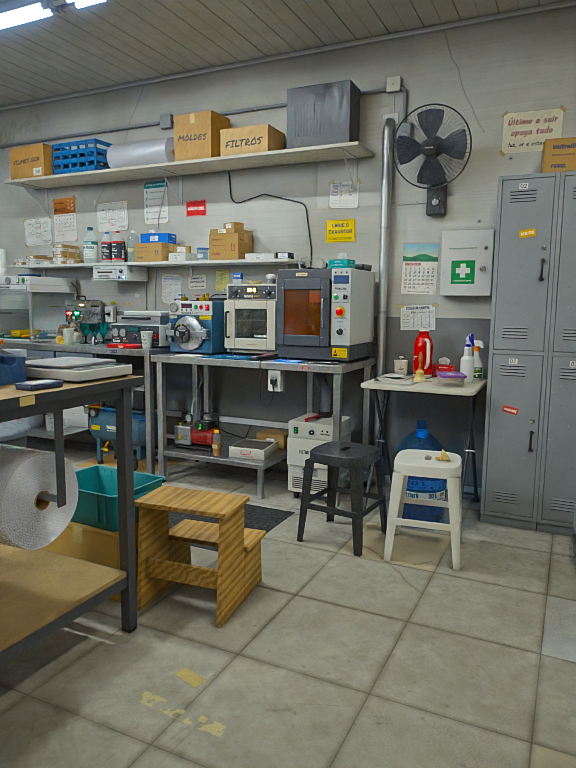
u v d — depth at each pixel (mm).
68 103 4547
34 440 4915
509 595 2377
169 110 4169
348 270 3230
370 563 2657
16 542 1739
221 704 1716
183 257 4017
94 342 4058
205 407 4219
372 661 1929
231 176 4019
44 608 1797
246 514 3242
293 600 2319
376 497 3001
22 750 1532
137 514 2379
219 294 4155
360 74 3568
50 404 1700
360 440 3839
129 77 4159
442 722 1651
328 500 3130
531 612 2248
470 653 1979
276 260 3673
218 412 4284
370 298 3555
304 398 3977
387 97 3515
